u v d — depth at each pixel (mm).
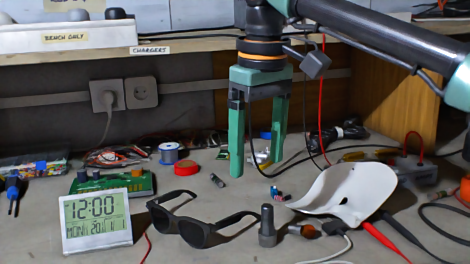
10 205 770
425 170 805
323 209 723
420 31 357
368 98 1171
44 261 619
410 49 359
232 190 829
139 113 1132
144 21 1059
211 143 1118
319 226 682
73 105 1081
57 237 684
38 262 617
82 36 693
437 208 723
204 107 1175
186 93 1149
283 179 870
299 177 876
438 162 924
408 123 1018
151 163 993
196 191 831
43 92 1053
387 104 1090
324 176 773
